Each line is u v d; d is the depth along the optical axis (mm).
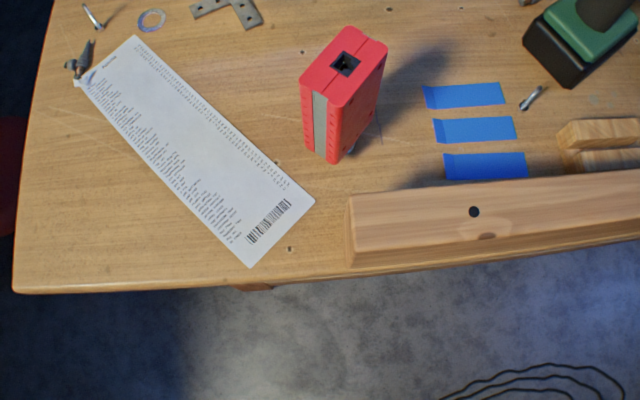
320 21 423
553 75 396
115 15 430
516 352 1182
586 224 272
